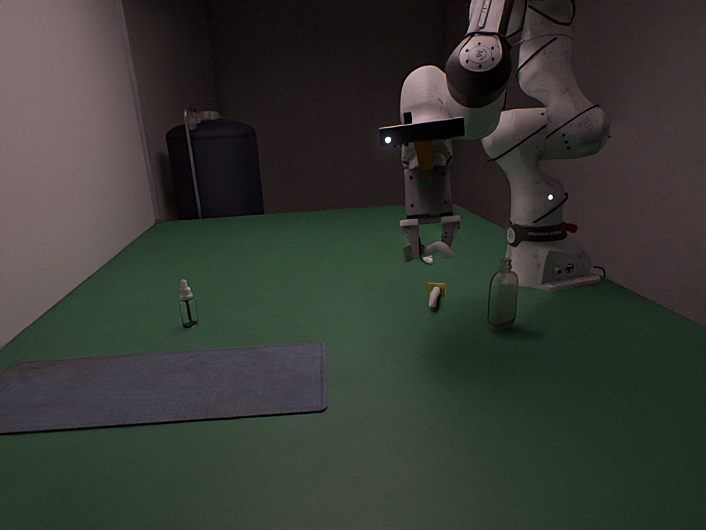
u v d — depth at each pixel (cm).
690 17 181.0
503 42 71.2
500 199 361.6
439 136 66.3
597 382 67.3
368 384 69.7
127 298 109.6
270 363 76.3
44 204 106.9
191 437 59.8
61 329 94.2
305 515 47.2
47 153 110.1
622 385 66.3
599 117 92.6
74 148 124.6
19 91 100.4
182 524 46.8
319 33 438.8
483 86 69.9
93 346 86.2
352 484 50.9
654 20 198.6
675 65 189.9
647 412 60.3
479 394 65.9
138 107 179.2
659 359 72.5
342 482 51.2
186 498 50.0
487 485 49.8
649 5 200.6
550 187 98.3
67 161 119.9
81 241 124.1
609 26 226.1
